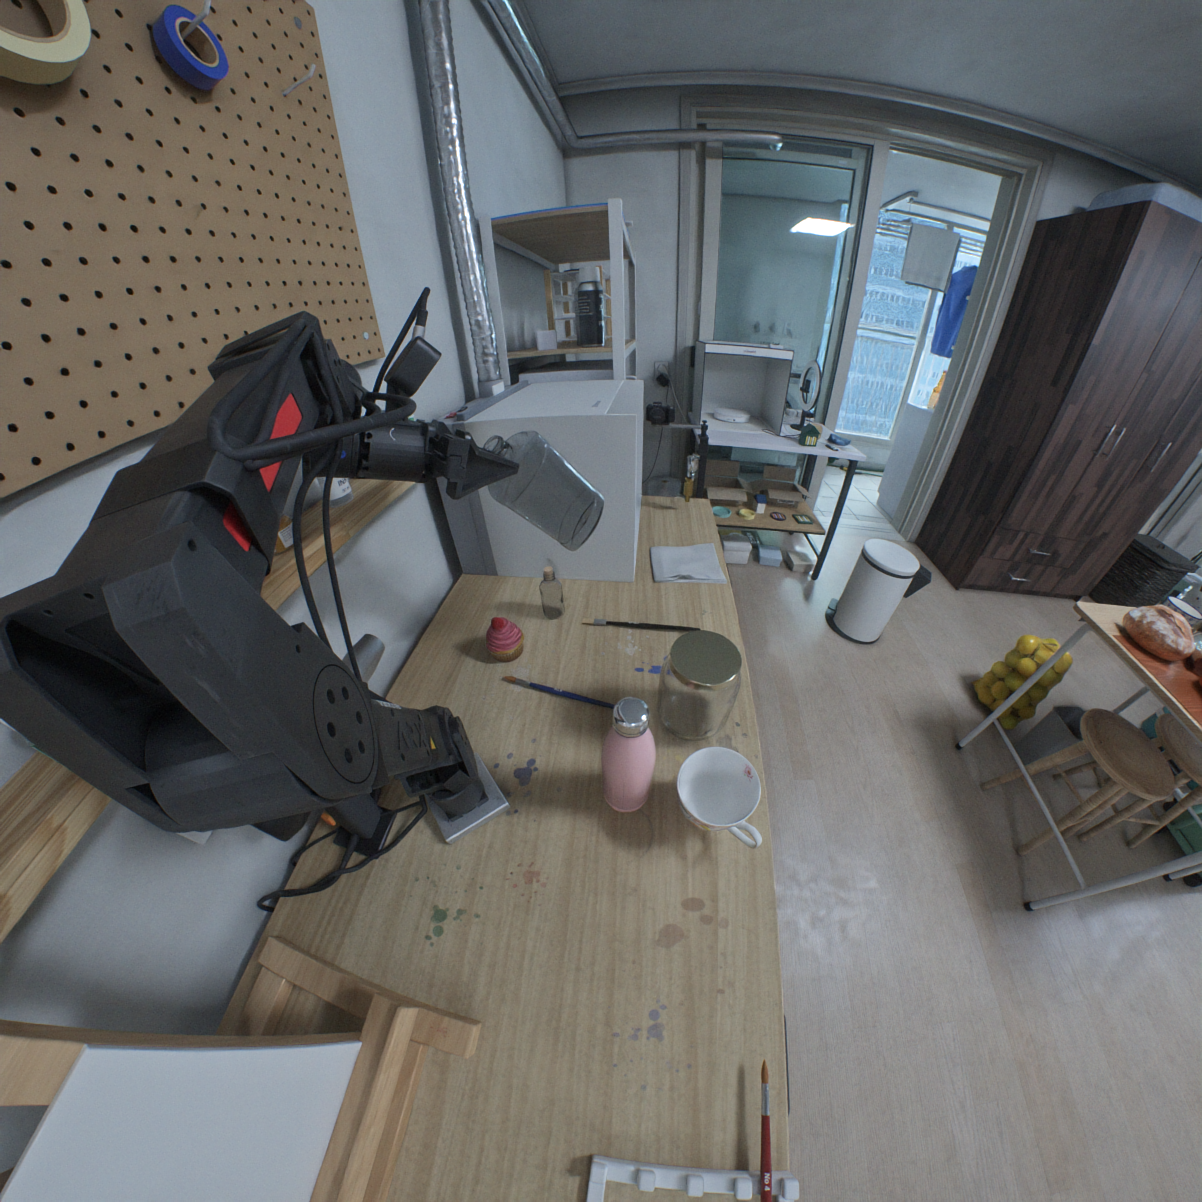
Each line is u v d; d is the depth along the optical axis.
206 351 0.230
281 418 0.148
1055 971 0.498
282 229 0.260
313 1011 0.232
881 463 3.233
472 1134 0.172
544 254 1.020
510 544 0.729
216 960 0.240
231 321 0.244
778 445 1.457
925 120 0.791
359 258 0.375
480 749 0.483
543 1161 0.160
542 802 0.425
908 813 0.938
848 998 0.605
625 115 1.036
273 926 0.288
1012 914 0.637
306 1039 0.155
